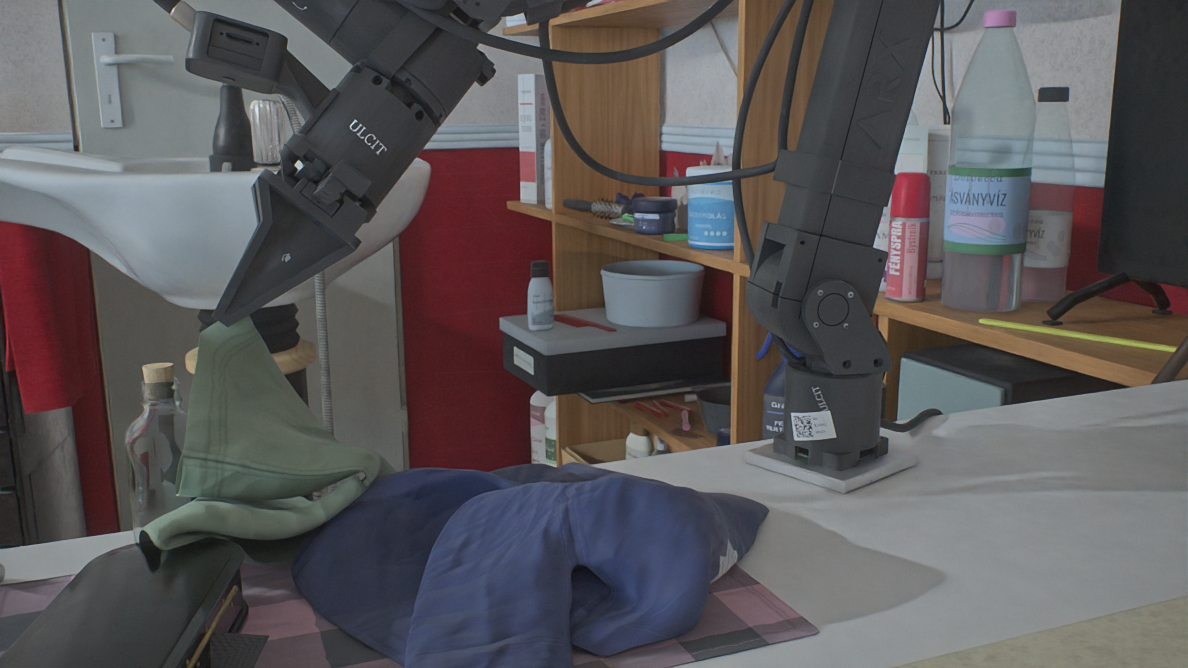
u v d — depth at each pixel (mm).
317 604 498
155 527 478
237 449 532
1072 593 510
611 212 2110
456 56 576
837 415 655
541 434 2637
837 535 581
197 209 1382
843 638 470
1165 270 1072
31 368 1901
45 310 1898
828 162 622
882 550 561
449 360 2682
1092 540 571
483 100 2586
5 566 553
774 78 1526
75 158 1676
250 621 488
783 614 490
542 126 2495
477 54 585
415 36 561
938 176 1383
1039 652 415
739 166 728
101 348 2362
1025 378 1122
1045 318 1146
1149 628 433
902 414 1249
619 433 2449
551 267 2736
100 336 2357
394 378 2605
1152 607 450
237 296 563
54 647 398
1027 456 705
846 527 591
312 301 2469
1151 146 1074
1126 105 1097
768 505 625
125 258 1479
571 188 2289
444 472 570
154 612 424
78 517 2280
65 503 2194
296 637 474
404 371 2632
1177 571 532
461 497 579
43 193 1379
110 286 2247
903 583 522
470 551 512
